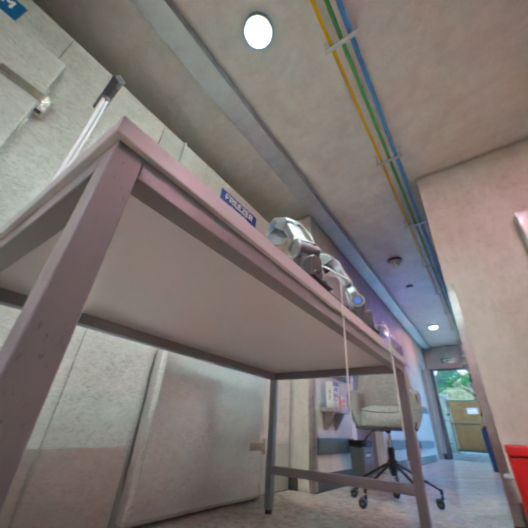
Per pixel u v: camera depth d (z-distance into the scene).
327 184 3.053
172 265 0.706
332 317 0.873
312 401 2.468
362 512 1.724
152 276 0.763
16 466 0.235
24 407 0.248
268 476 1.656
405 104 2.274
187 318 1.045
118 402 1.377
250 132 2.478
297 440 2.394
